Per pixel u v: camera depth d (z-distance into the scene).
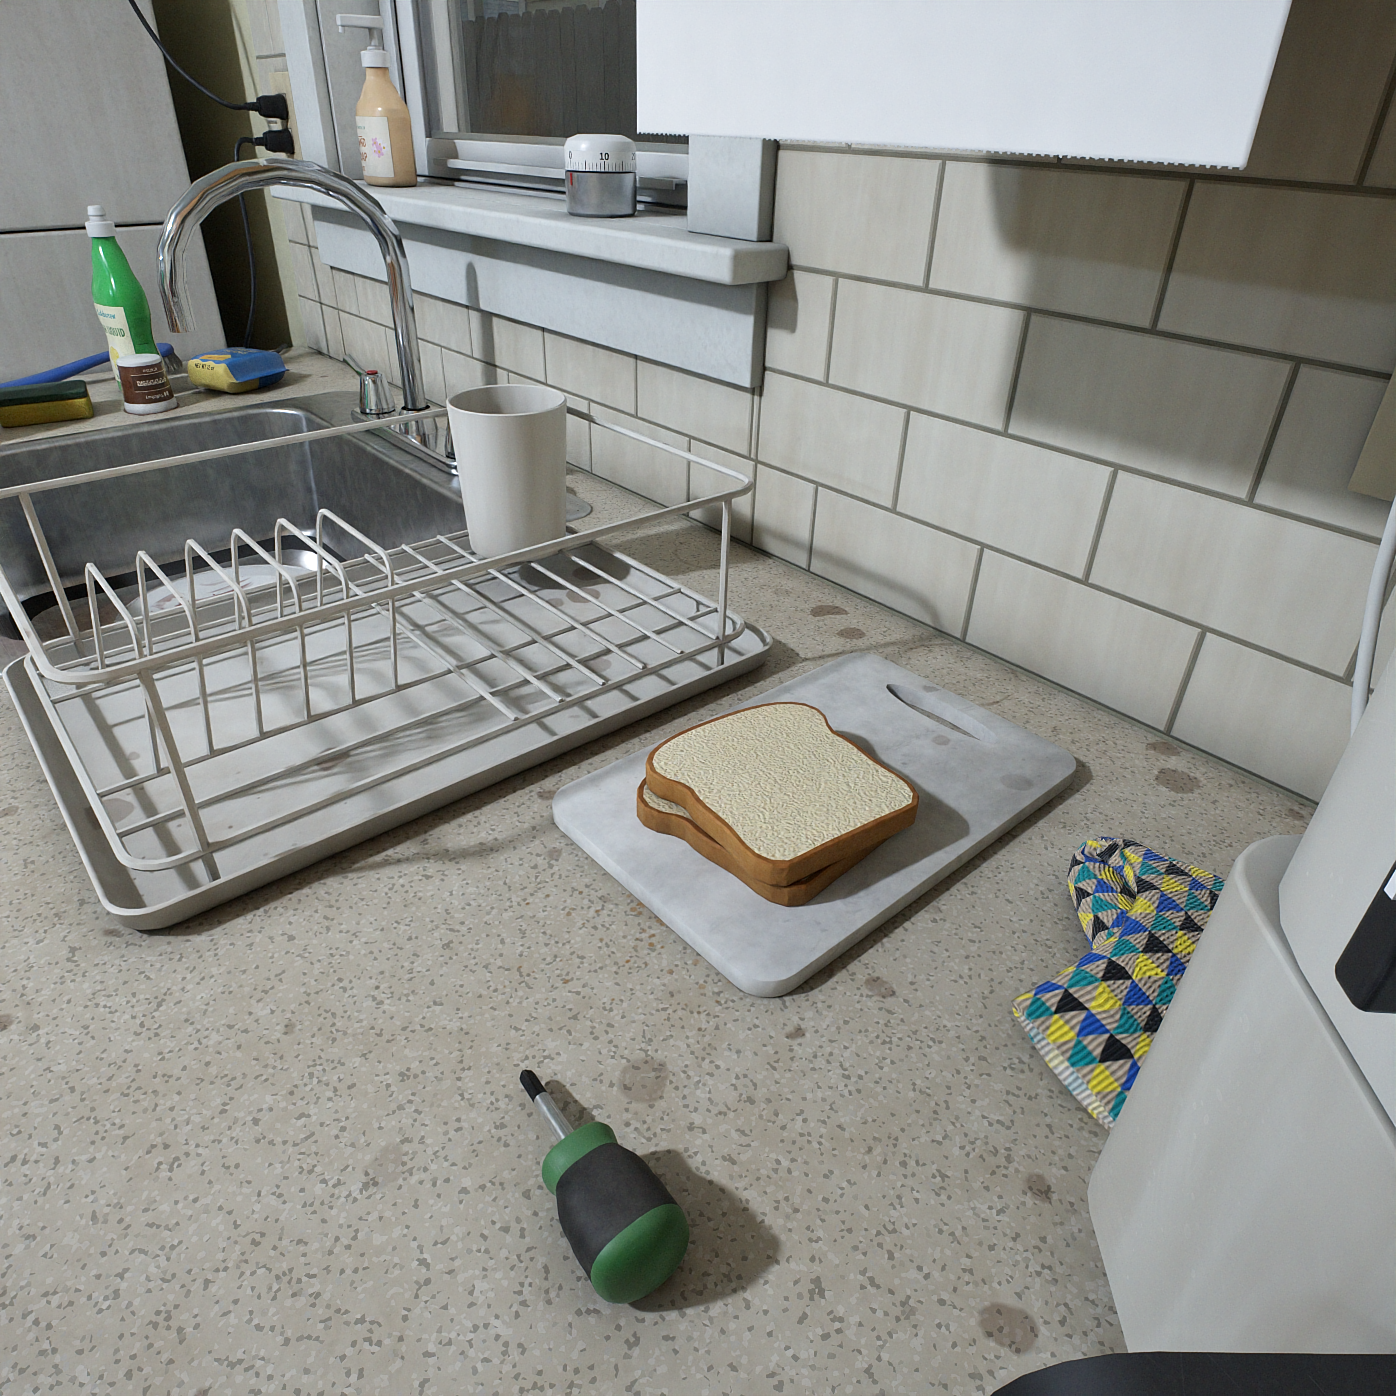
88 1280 0.288
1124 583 0.556
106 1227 0.303
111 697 0.569
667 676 0.608
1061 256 0.518
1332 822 0.186
